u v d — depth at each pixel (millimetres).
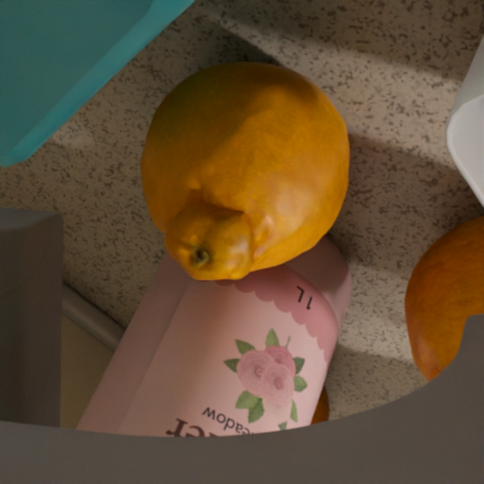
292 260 317
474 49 247
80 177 366
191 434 265
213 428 269
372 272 345
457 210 301
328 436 54
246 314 296
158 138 256
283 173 242
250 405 279
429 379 273
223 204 242
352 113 284
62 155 359
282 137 243
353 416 57
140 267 404
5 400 107
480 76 191
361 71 269
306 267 319
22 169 377
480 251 264
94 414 283
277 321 300
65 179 371
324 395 396
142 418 269
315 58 272
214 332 290
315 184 249
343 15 255
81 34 196
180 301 302
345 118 287
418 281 282
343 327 383
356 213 322
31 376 116
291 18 263
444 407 60
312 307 313
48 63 208
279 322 300
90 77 207
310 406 306
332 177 254
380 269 342
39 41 203
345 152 261
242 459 50
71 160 359
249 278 306
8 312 104
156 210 257
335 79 276
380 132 286
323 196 253
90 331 447
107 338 446
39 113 224
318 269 322
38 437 50
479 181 209
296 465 50
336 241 338
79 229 397
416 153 288
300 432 54
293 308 306
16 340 107
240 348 288
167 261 330
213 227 238
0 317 103
